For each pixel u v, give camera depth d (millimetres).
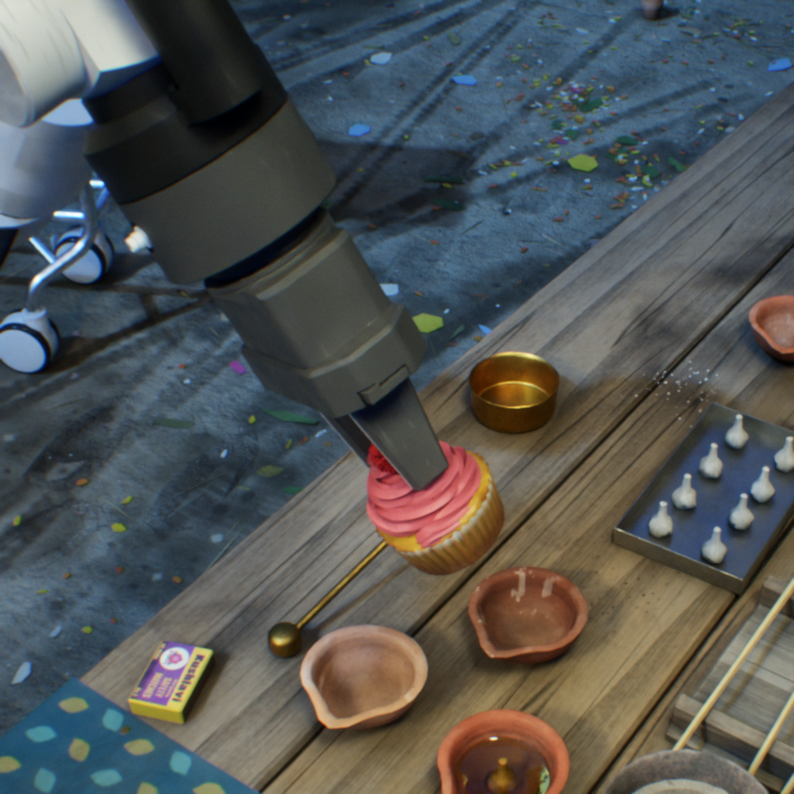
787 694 866
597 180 3049
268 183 558
